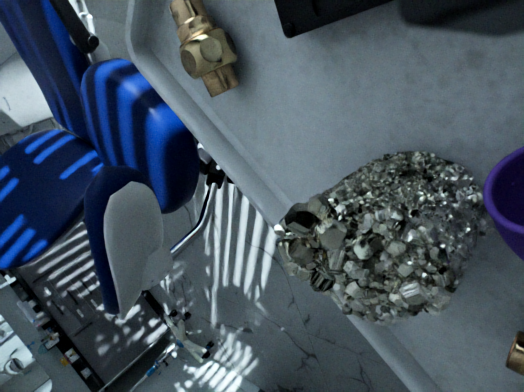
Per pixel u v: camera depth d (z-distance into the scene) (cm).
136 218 66.3
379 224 14.0
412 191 14.2
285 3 15.3
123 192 63.9
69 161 141.0
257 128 23.0
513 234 11.7
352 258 14.6
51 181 136.6
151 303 390.8
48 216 126.5
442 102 14.9
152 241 73.3
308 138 20.6
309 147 20.9
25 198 136.5
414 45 14.5
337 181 20.8
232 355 319.1
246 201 182.4
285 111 20.7
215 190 94.5
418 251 13.4
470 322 19.7
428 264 13.7
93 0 139.5
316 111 19.3
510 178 13.5
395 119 16.6
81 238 383.5
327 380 223.5
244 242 204.6
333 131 19.2
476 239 15.4
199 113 24.9
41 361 363.3
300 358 232.7
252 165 24.7
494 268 17.1
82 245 380.9
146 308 380.9
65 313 347.7
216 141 24.5
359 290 16.3
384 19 14.7
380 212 13.7
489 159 14.8
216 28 19.1
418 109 15.7
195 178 92.1
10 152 154.5
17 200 137.6
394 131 16.9
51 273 357.4
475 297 18.6
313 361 222.9
